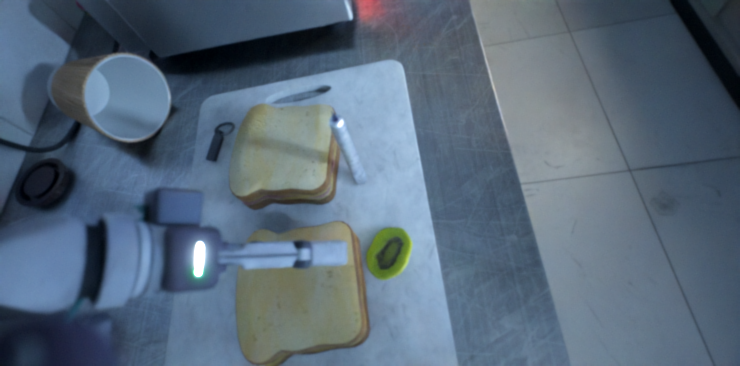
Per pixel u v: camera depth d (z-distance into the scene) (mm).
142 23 453
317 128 378
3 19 494
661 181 1221
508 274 326
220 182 411
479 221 351
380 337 312
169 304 370
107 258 167
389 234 344
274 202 380
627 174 1251
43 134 514
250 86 483
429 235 343
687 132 1278
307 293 305
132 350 356
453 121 405
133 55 430
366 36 486
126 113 497
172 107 492
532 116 1411
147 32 466
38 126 523
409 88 436
